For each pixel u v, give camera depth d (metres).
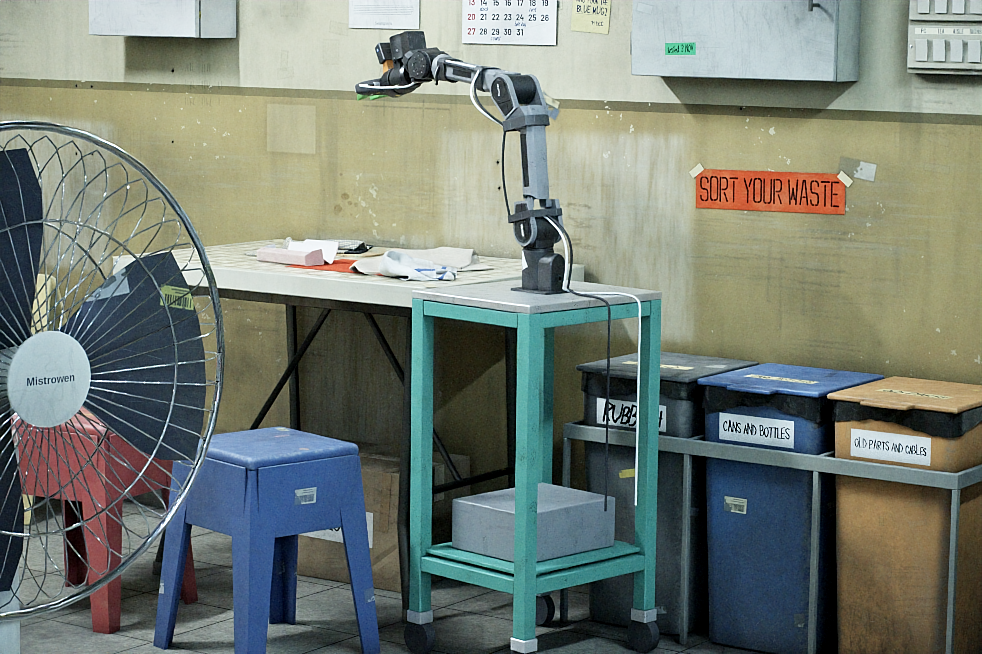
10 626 2.039
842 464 4.705
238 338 6.035
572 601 5.311
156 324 2.090
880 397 4.689
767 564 4.864
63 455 5.012
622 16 5.295
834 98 5.019
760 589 4.881
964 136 4.861
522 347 4.559
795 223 5.101
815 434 4.774
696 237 5.244
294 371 5.779
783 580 4.847
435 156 5.626
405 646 4.916
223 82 5.979
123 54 6.163
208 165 6.035
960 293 4.900
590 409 5.061
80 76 6.258
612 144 5.343
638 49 5.145
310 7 5.796
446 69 4.918
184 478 4.805
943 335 4.931
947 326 4.924
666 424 4.958
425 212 5.660
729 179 5.180
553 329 5.021
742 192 5.165
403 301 4.952
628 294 4.721
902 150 4.942
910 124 4.926
